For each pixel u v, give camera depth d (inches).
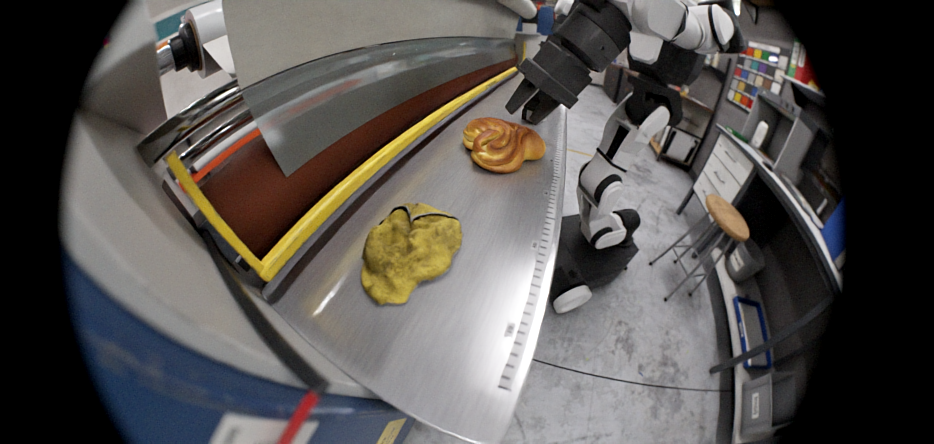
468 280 8.36
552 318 39.64
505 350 6.40
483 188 12.22
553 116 20.38
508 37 33.99
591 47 7.31
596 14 6.12
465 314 7.42
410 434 26.76
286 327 6.39
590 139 93.92
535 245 9.23
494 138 13.58
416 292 8.15
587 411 26.02
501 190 12.00
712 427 12.81
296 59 6.88
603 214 30.87
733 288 26.58
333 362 6.26
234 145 35.85
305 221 8.40
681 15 4.01
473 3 16.99
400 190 12.67
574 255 41.75
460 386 5.72
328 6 6.36
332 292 8.26
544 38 37.69
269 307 7.17
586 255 41.39
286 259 7.69
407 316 7.48
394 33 11.33
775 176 13.71
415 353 6.54
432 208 9.95
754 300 21.70
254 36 4.47
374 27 9.64
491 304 7.60
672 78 14.95
